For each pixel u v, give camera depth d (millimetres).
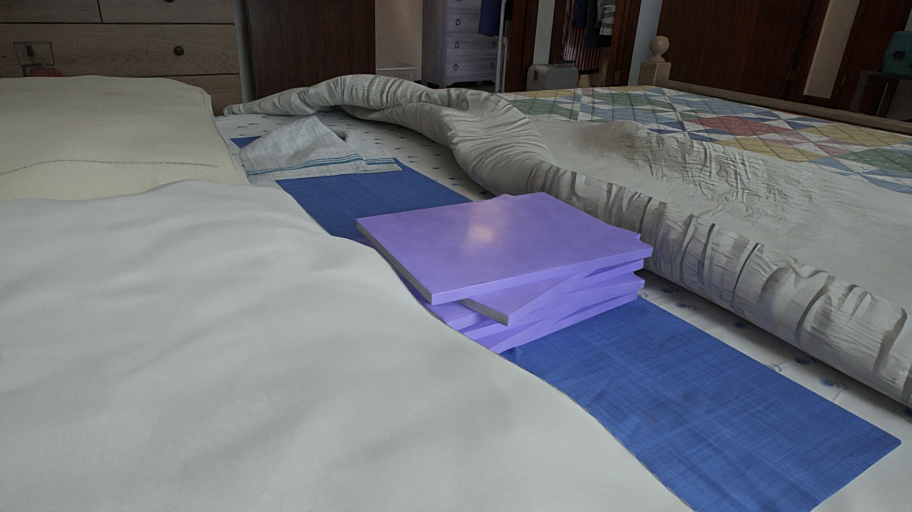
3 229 363
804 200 789
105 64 2125
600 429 261
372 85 1168
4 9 1924
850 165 1063
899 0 4754
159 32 2176
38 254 331
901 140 1278
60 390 228
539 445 234
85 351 251
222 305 294
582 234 558
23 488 186
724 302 534
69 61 2067
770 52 5535
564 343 500
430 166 984
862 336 451
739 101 1679
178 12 2183
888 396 439
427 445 220
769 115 1497
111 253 338
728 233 539
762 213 772
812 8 5185
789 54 5391
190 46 2246
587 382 452
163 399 226
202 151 659
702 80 4368
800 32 5306
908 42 3192
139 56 2171
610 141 1007
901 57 3217
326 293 321
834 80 5271
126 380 235
